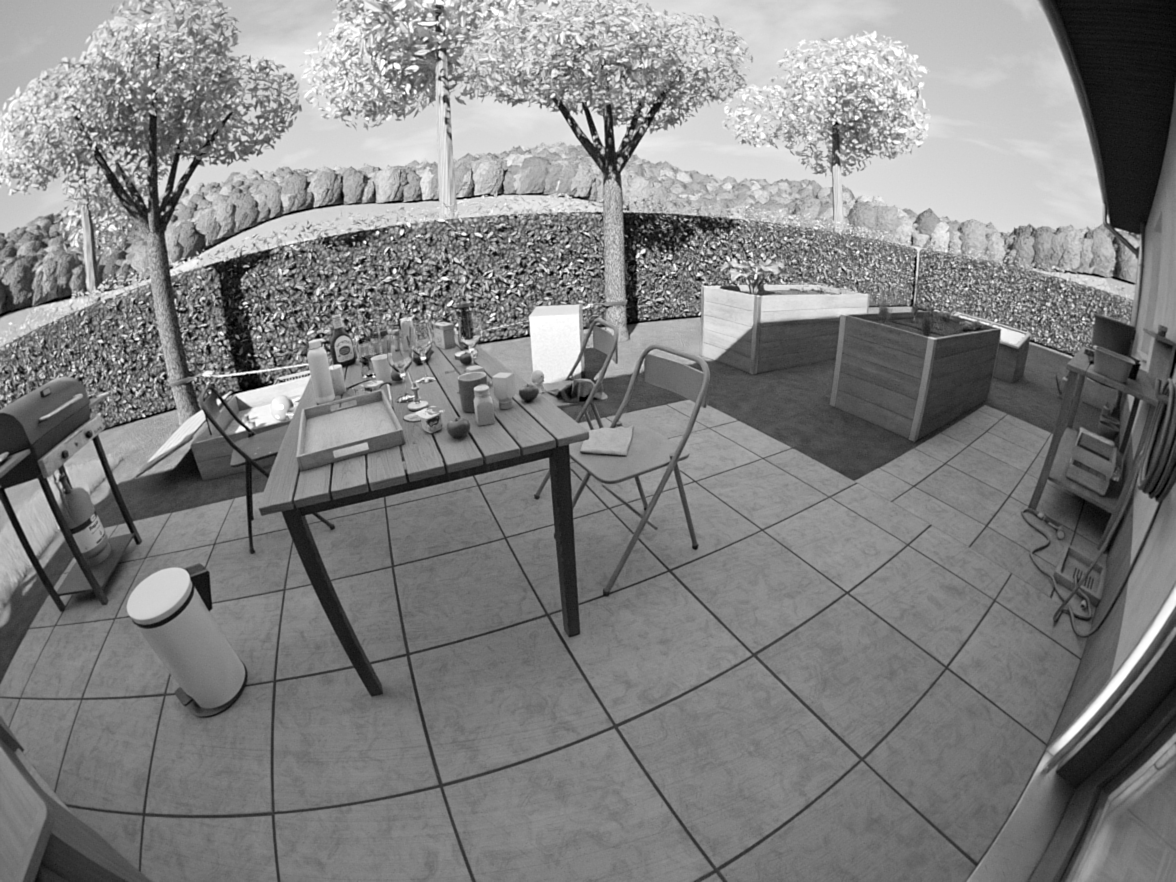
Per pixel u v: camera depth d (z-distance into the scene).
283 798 0.766
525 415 1.229
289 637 1.331
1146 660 0.356
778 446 2.637
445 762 0.969
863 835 0.648
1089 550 1.265
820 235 7.260
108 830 0.404
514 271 5.265
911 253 8.854
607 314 5.264
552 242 5.375
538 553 1.837
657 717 1.107
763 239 6.726
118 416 3.571
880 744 0.878
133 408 3.662
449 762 0.971
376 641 1.367
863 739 0.910
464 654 1.342
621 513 2.086
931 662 1.081
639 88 3.748
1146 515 0.747
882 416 2.797
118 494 1.585
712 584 1.610
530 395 1.304
